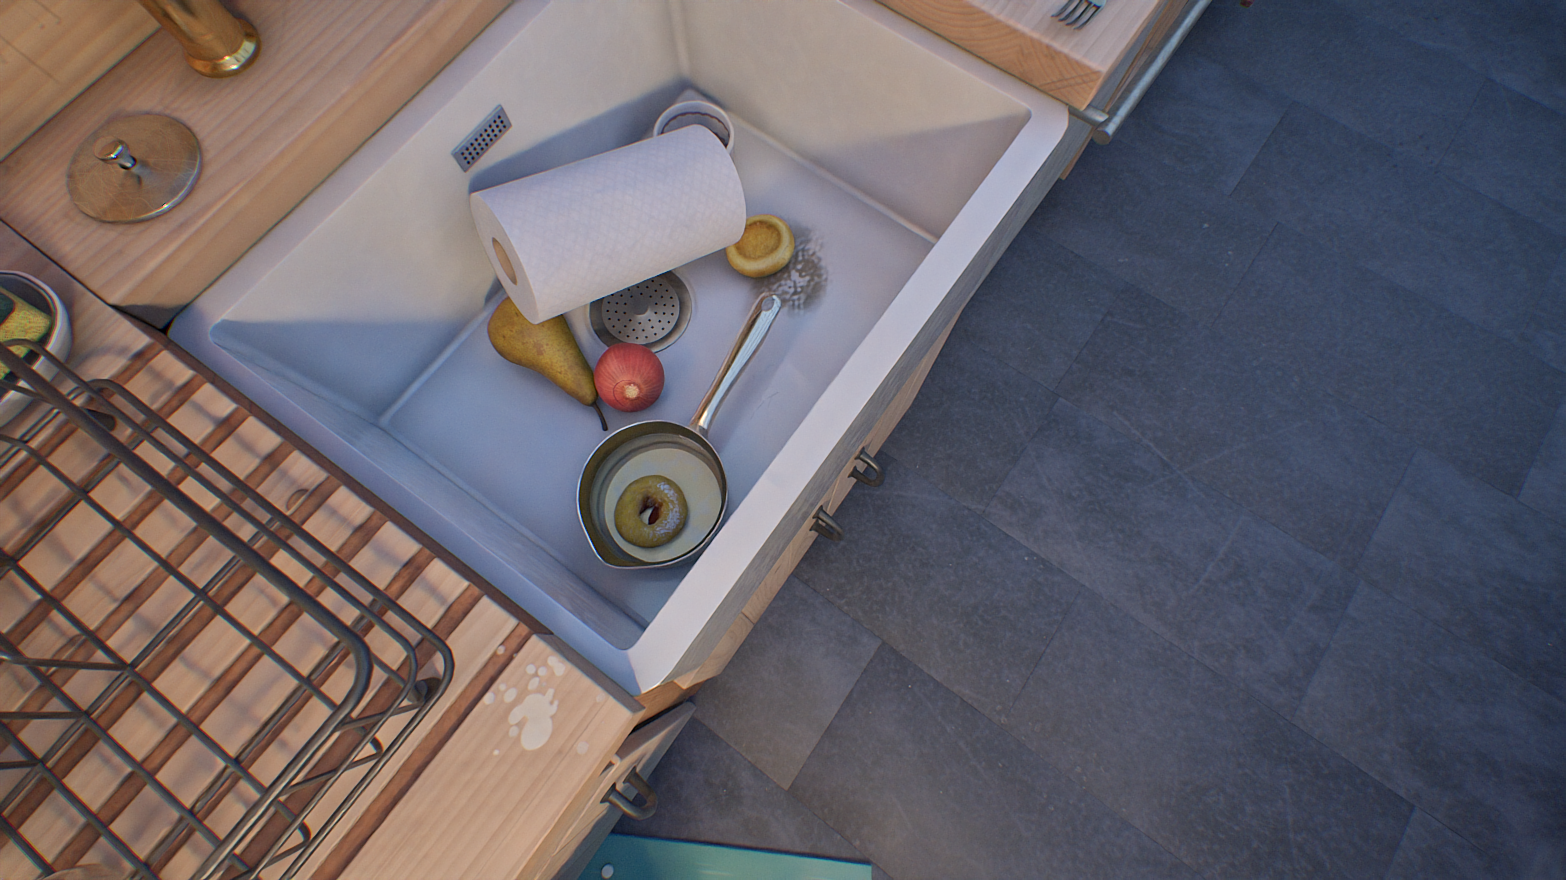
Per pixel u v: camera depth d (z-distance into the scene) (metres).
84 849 0.412
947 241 0.566
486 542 0.523
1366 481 1.401
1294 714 1.283
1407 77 1.668
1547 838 1.227
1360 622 1.327
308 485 0.466
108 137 0.511
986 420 1.440
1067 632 1.322
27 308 0.458
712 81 0.841
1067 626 1.325
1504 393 1.451
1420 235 1.553
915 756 1.264
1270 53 1.691
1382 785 1.251
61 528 0.459
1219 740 1.271
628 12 0.722
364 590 0.447
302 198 0.575
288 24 0.572
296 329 0.611
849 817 1.237
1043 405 1.449
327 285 0.610
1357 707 1.287
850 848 1.225
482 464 0.747
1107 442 1.426
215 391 0.485
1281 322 1.497
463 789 0.415
